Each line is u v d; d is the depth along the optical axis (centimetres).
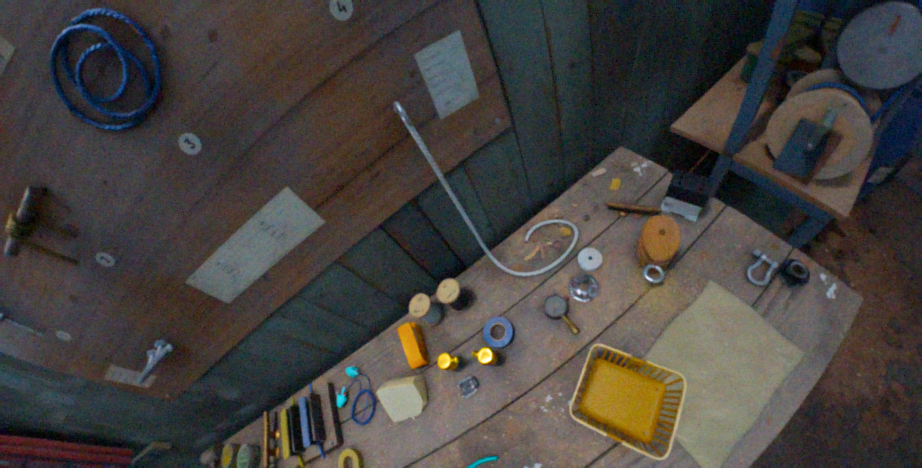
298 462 55.3
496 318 58.4
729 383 32.1
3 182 14.6
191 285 38.7
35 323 23.8
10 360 23.3
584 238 61.3
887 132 47.0
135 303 34.3
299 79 30.4
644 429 35.0
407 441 51.8
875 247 61.3
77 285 26.6
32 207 17.1
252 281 45.0
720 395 31.7
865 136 24.5
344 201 44.9
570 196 70.0
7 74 10.8
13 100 12.3
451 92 41.6
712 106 64.9
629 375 41.1
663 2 49.6
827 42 45.6
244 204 36.3
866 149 25.1
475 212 65.7
